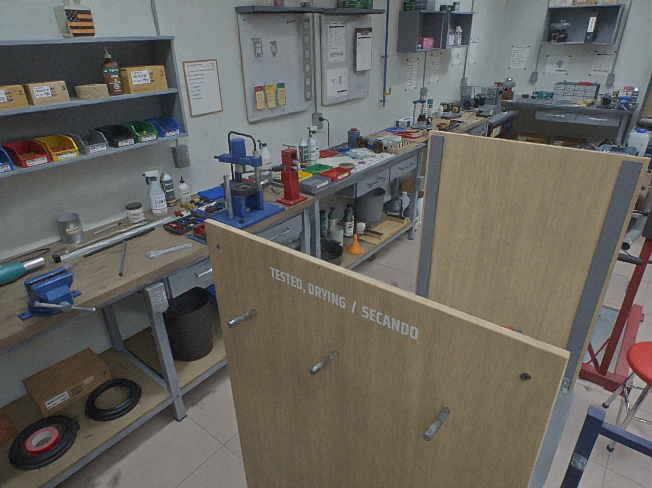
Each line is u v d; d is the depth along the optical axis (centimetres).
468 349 46.9
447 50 481.0
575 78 559.5
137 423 200.2
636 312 285.3
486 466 51.7
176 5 224.0
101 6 196.6
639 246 382.7
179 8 225.7
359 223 368.6
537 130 610.4
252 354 77.3
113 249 198.6
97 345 241.1
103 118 208.9
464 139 122.5
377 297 52.6
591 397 229.9
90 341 237.1
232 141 223.5
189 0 228.8
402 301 50.3
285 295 64.4
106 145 196.0
